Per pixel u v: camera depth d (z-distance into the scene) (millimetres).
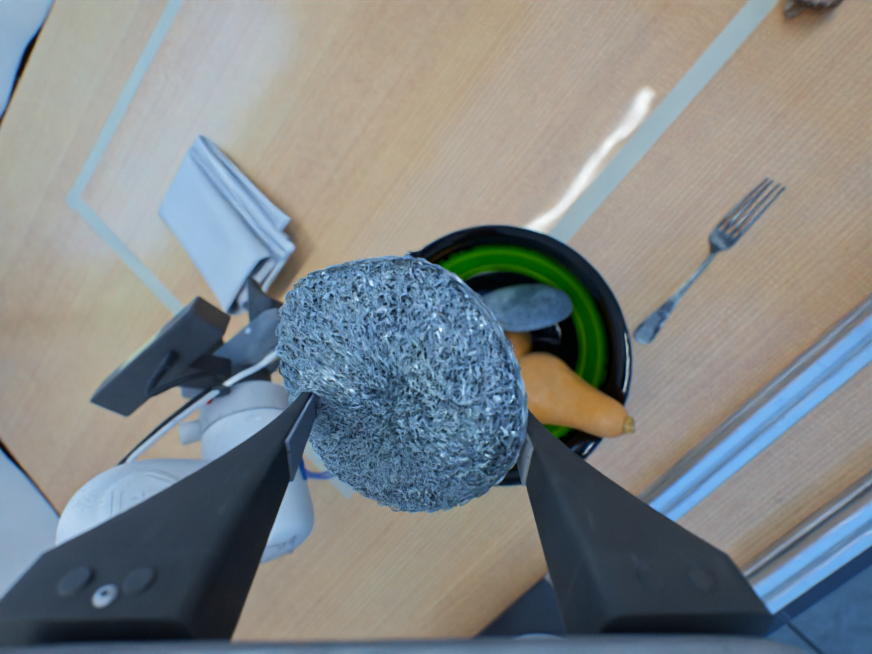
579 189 422
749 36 373
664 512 398
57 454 674
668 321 408
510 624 439
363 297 122
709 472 385
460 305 111
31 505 673
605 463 435
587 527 86
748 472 398
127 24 570
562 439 366
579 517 89
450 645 57
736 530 405
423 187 468
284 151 515
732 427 379
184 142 557
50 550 72
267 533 99
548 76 423
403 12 460
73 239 629
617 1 400
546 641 59
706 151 389
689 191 395
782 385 365
